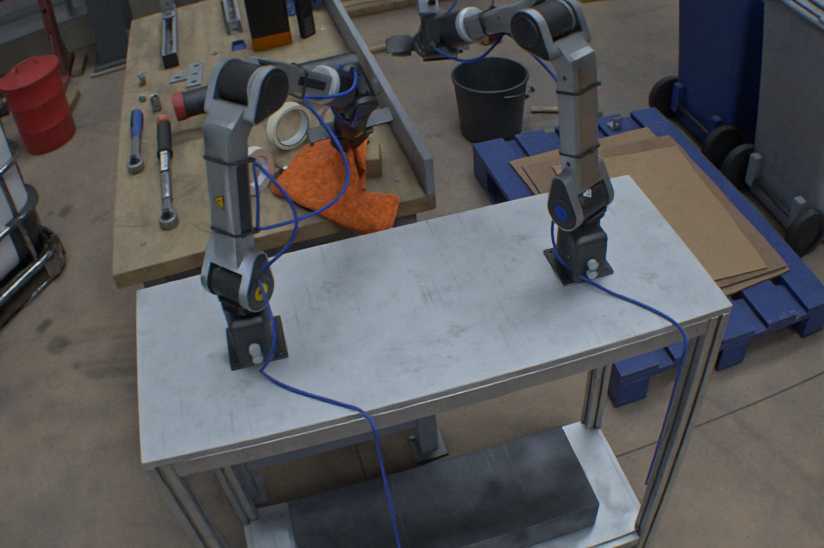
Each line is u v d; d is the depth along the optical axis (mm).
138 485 2014
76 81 3989
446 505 1646
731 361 2147
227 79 956
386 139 1581
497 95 2915
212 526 1196
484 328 1155
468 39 1146
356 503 1666
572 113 1048
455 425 2110
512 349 1120
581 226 1171
